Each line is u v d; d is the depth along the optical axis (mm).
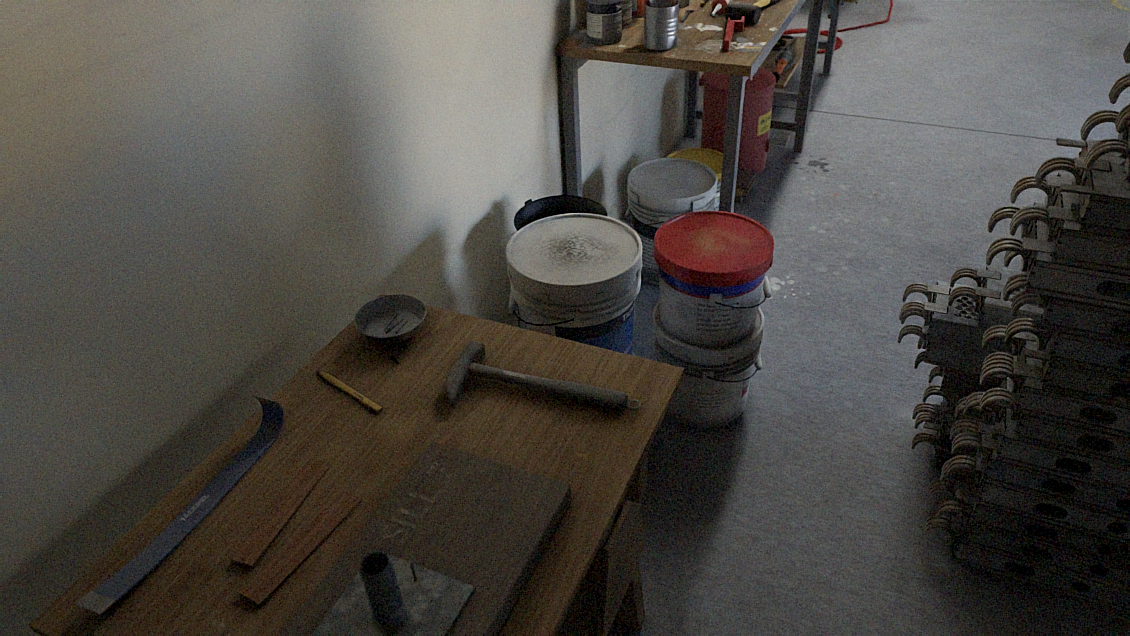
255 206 1437
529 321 1855
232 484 1213
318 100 1527
